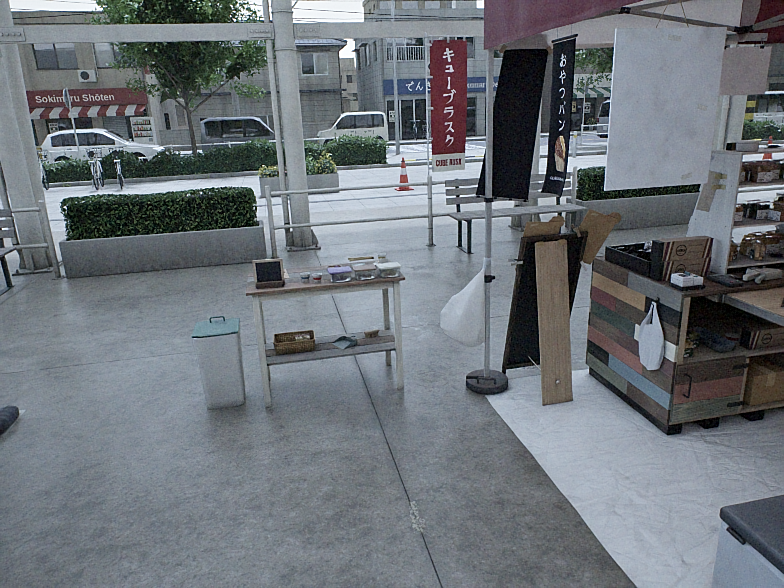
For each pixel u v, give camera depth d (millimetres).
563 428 3016
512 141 3146
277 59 6691
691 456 2730
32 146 6786
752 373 2980
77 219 6324
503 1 2662
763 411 3006
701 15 3158
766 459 2688
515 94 3073
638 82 1579
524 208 7049
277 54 6669
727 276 2832
